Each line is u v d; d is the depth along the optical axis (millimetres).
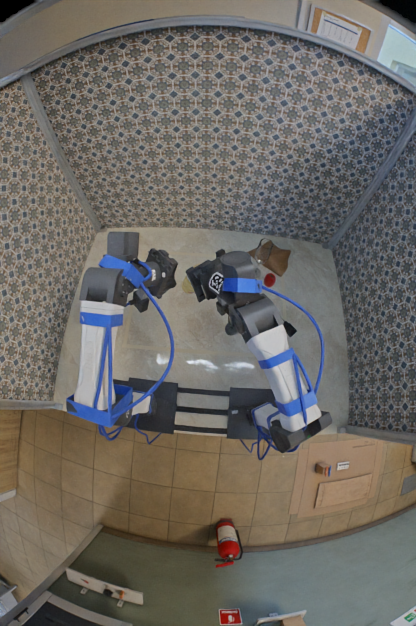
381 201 582
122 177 734
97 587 476
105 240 1024
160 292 496
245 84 363
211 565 926
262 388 812
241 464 1414
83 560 703
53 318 777
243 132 534
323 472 1259
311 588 559
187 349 856
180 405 789
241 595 603
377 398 612
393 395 533
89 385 320
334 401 792
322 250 1024
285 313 908
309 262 995
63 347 848
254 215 920
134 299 520
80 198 799
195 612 452
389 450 1382
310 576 685
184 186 790
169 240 1019
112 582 589
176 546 1125
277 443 387
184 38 216
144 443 1455
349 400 786
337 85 285
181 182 769
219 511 1287
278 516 1259
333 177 634
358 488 1274
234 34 199
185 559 978
